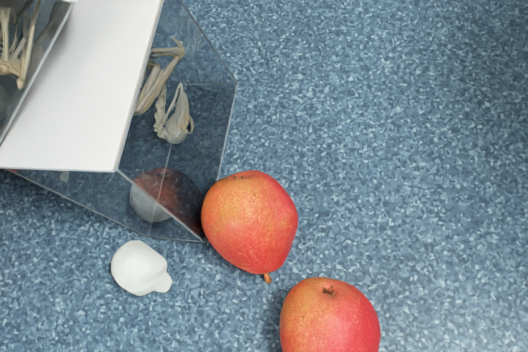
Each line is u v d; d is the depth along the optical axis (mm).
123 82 470
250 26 668
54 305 565
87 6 520
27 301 569
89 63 491
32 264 583
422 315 532
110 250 582
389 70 631
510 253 546
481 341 519
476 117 601
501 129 594
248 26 668
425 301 537
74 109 475
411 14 655
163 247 578
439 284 541
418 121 605
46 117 481
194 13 682
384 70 631
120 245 583
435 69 626
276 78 639
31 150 472
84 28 510
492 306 530
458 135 595
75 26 514
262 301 550
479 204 566
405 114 609
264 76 641
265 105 628
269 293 552
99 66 485
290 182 592
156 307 556
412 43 641
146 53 474
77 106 475
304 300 480
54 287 572
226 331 542
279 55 650
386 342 526
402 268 550
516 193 567
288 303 491
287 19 667
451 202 570
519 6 647
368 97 621
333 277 552
